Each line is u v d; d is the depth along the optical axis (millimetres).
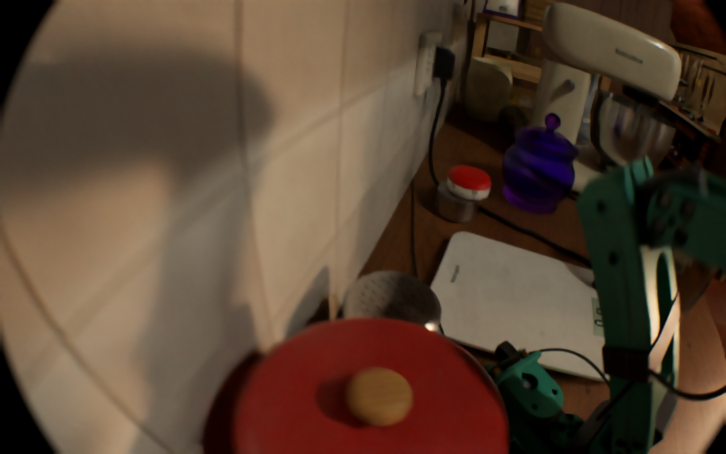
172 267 110
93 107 63
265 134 148
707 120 2815
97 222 74
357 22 202
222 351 152
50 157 53
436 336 154
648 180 112
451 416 118
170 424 115
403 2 279
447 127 813
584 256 447
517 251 415
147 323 100
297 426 110
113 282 83
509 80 825
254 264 167
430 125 626
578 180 584
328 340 145
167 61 82
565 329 315
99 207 73
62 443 56
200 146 110
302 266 228
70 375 65
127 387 90
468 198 468
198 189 115
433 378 132
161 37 76
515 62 1005
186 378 125
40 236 54
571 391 273
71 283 66
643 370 100
